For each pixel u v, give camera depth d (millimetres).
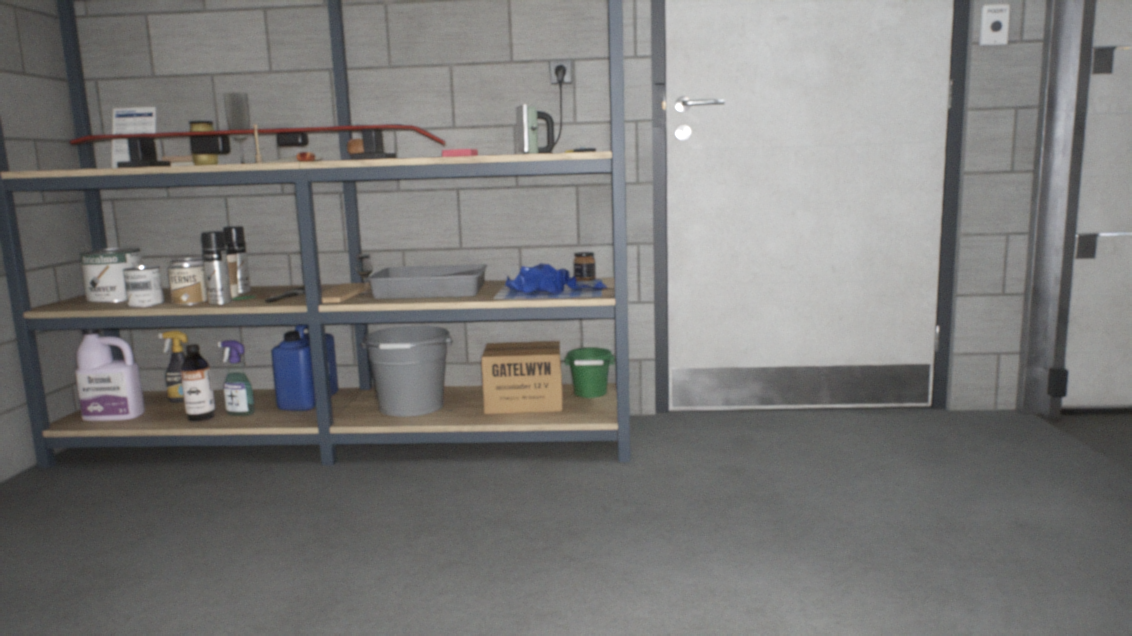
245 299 2508
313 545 1919
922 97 2600
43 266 2577
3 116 2421
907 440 2489
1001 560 1743
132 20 2659
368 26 2621
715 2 2580
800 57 2597
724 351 2794
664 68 2623
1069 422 2601
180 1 2638
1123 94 2475
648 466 2346
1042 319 2635
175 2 2640
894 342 2756
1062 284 2560
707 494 2137
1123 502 2007
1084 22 2411
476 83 2636
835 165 2655
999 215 2624
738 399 2822
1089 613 1534
